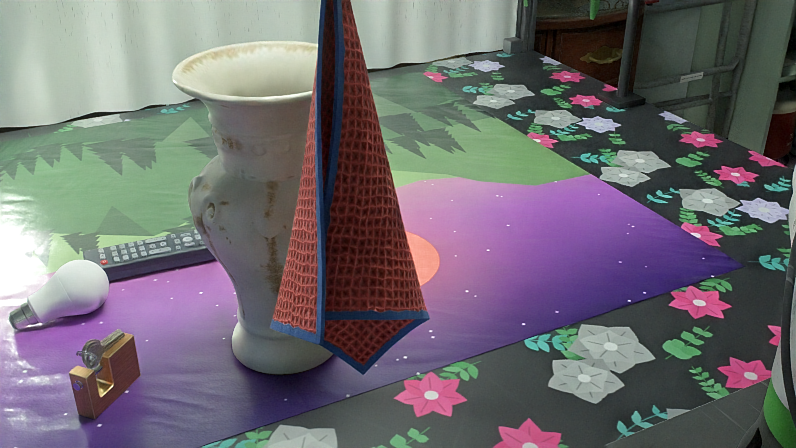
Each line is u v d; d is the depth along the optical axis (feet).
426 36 5.579
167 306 3.139
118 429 2.565
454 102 4.997
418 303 1.912
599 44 6.961
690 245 3.536
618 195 3.939
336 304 1.739
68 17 4.567
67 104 4.727
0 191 3.967
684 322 3.059
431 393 2.716
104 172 4.150
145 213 3.778
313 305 1.658
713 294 3.219
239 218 2.446
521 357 2.880
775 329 3.022
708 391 2.726
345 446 2.507
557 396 2.704
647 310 3.125
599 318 3.080
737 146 4.444
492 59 5.717
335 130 1.652
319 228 1.626
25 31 4.440
